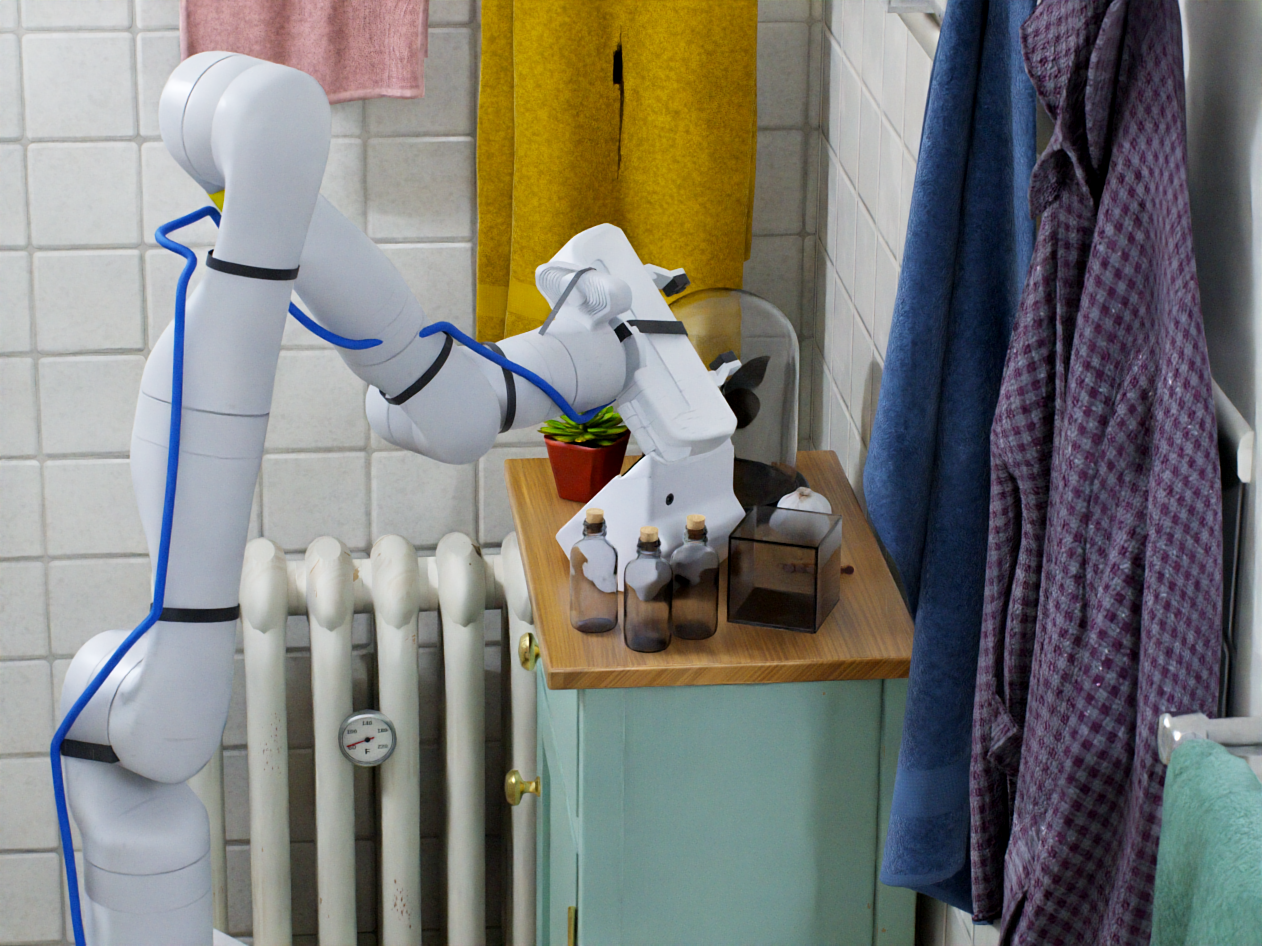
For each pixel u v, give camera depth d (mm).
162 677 2514
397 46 3372
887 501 2567
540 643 2950
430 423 2668
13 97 3438
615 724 2923
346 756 3465
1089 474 2123
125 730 2521
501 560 3511
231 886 3755
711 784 2961
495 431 2704
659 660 2905
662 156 3425
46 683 3652
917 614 2610
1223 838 1782
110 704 2530
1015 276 2524
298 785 3722
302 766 3715
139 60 3439
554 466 3223
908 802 2636
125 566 3618
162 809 2593
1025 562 2248
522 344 2765
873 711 2954
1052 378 2182
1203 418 2025
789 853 2991
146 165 3476
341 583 3445
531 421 2767
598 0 3377
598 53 3397
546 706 3274
